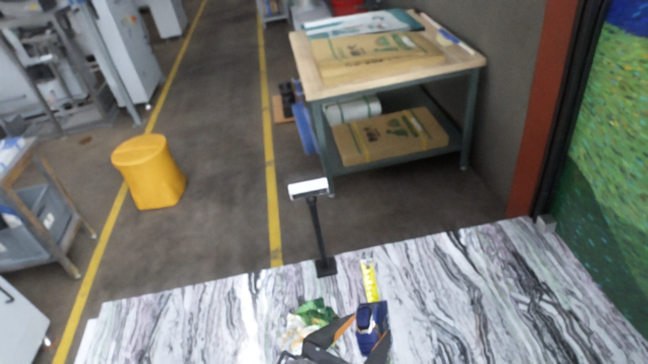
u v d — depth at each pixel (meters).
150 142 2.476
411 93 2.896
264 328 0.948
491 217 2.083
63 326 1.920
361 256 1.078
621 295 0.824
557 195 1.003
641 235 0.738
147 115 3.758
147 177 2.406
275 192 2.524
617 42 0.702
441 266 1.014
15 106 3.989
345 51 2.096
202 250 2.208
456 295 0.941
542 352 0.800
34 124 3.914
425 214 2.172
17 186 3.097
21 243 1.940
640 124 0.690
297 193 0.860
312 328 0.889
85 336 1.002
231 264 2.092
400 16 2.538
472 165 2.415
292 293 1.015
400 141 2.298
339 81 1.948
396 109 2.742
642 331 0.788
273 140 3.045
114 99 4.233
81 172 3.100
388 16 2.609
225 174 2.771
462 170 2.418
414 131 2.360
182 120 3.555
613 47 0.713
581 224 0.924
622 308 0.828
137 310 1.045
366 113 2.597
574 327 0.829
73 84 3.956
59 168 3.215
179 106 3.809
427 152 2.290
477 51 2.039
